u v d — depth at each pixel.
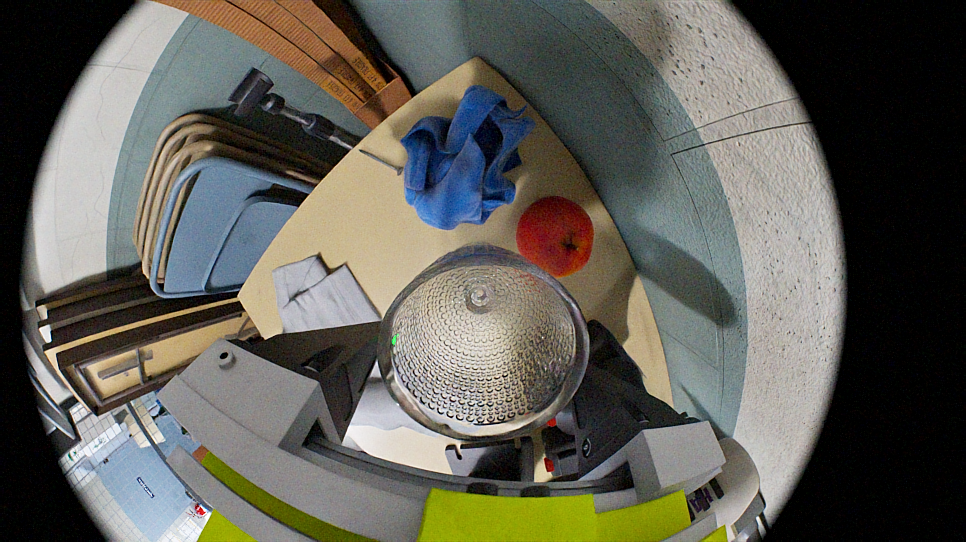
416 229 0.243
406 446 0.325
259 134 0.430
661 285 0.178
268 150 0.438
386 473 0.050
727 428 0.095
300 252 0.273
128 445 0.718
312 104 0.511
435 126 0.178
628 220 0.181
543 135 0.197
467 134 0.175
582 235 0.158
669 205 0.114
